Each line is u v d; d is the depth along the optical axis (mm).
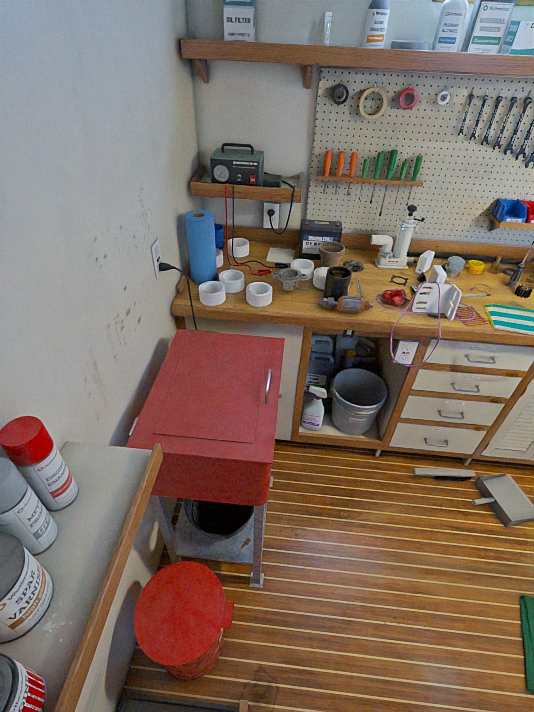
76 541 681
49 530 661
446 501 1880
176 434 1027
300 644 1434
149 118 1130
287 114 1553
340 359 2184
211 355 1266
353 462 2026
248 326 1542
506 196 1656
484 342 1483
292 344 1582
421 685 1358
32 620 576
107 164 911
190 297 1379
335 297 1500
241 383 1175
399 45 1282
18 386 673
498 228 1747
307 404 1943
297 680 1356
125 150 996
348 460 2035
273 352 1291
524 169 1582
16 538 562
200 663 1210
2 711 444
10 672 467
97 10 814
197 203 1737
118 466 795
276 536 1727
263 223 1807
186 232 1464
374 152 1592
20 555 545
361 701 1321
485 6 1222
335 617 1502
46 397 755
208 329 1571
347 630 1472
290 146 1628
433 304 1474
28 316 683
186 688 1330
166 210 1342
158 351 1387
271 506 1831
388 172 1597
